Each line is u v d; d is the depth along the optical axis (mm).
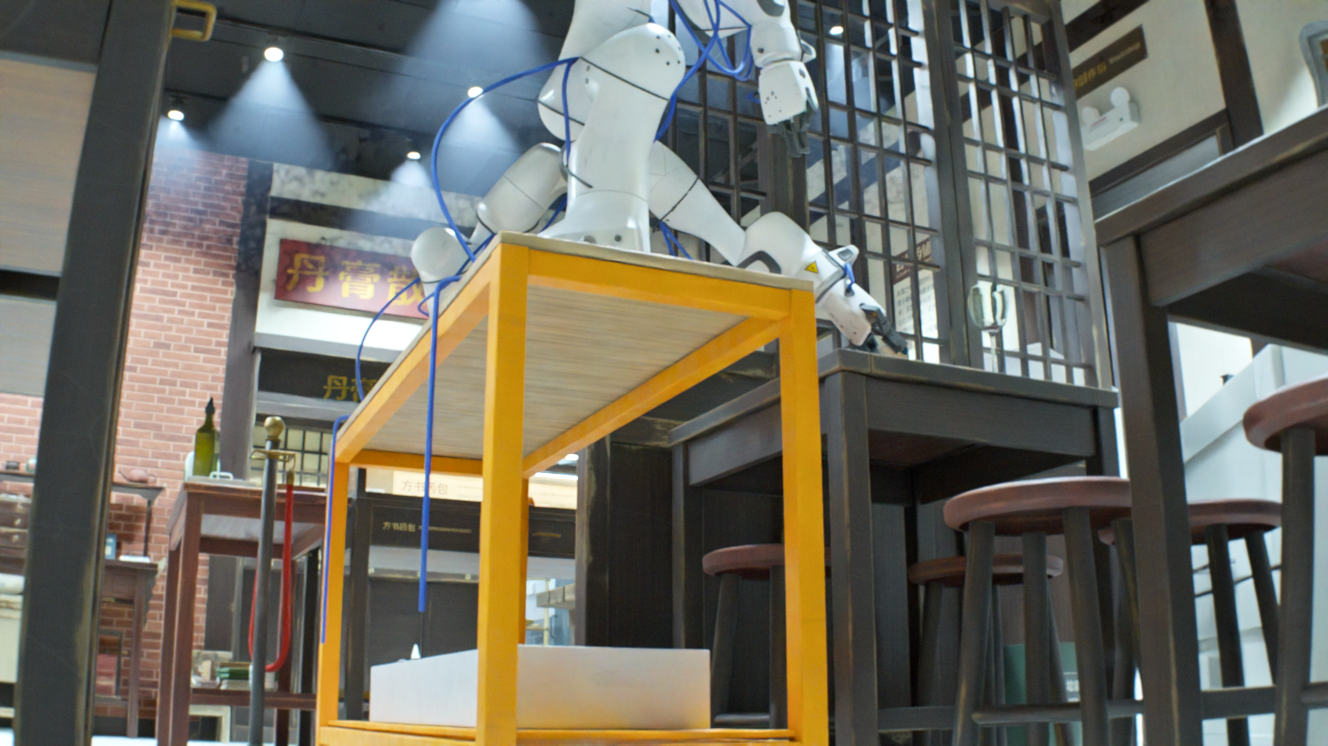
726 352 1662
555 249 1391
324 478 6107
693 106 2799
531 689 1410
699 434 2315
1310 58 1233
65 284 864
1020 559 2145
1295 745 1013
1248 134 3822
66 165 1094
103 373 861
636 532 2467
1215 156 4120
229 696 3279
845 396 1882
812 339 1503
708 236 2359
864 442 1876
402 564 3975
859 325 2167
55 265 1346
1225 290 1425
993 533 1592
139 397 5826
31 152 1065
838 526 1844
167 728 3989
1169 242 1310
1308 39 1244
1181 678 1215
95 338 865
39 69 921
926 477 2581
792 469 1456
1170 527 1261
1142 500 1290
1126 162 4343
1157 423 1291
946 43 3193
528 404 2058
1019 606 2840
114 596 5151
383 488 4135
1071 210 3283
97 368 860
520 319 1351
